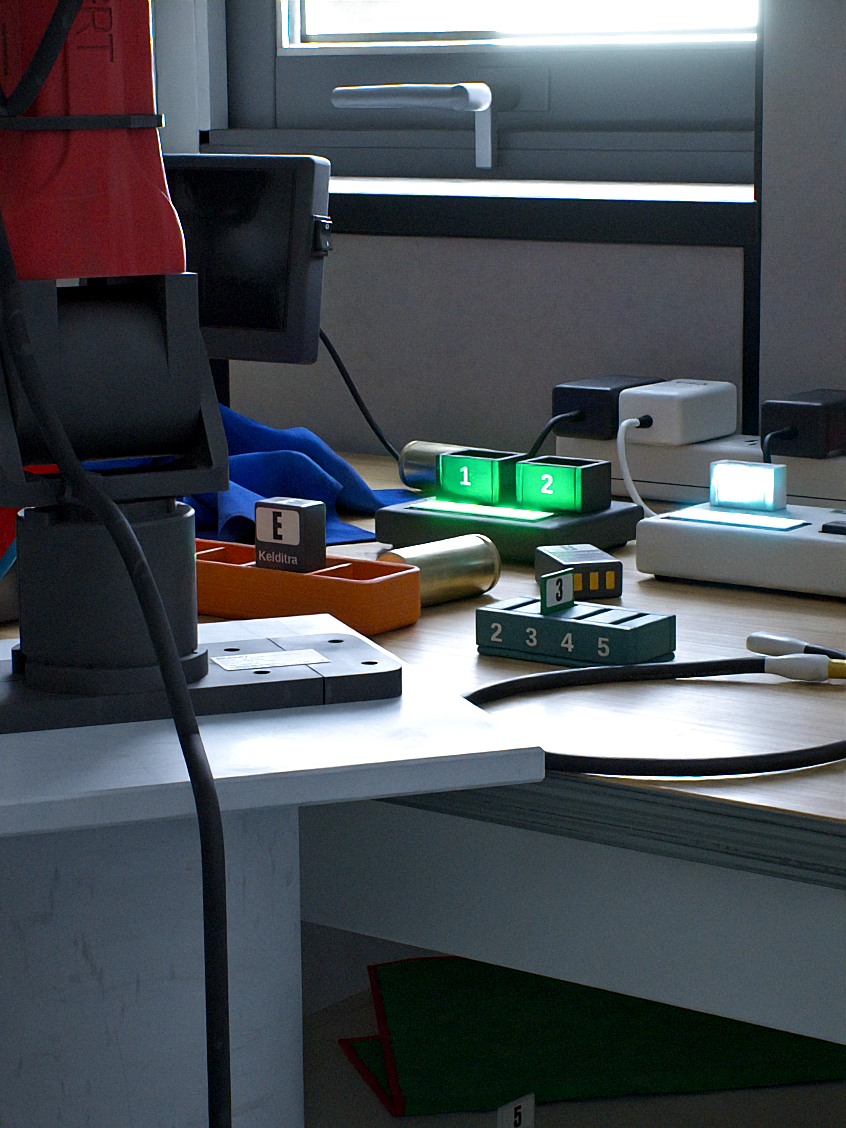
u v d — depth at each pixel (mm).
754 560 1268
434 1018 1387
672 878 949
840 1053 1311
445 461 1418
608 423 1528
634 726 1019
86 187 906
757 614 1224
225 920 809
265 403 1815
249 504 1402
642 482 1541
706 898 942
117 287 938
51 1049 903
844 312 1544
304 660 959
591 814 951
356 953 1841
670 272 1609
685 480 1523
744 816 912
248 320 1583
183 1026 906
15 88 906
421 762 861
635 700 1061
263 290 1576
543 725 1022
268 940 927
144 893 893
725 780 940
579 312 1653
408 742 882
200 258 1604
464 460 1410
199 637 1050
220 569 1222
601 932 971
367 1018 1396
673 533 1293
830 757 957
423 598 1235
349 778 853
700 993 949
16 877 896
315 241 1560
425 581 1232
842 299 1544
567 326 1660
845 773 948
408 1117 1263
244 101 2064
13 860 895
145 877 892
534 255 1666
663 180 1822
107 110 905
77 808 825
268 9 2036
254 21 2046
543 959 989
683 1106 1273
